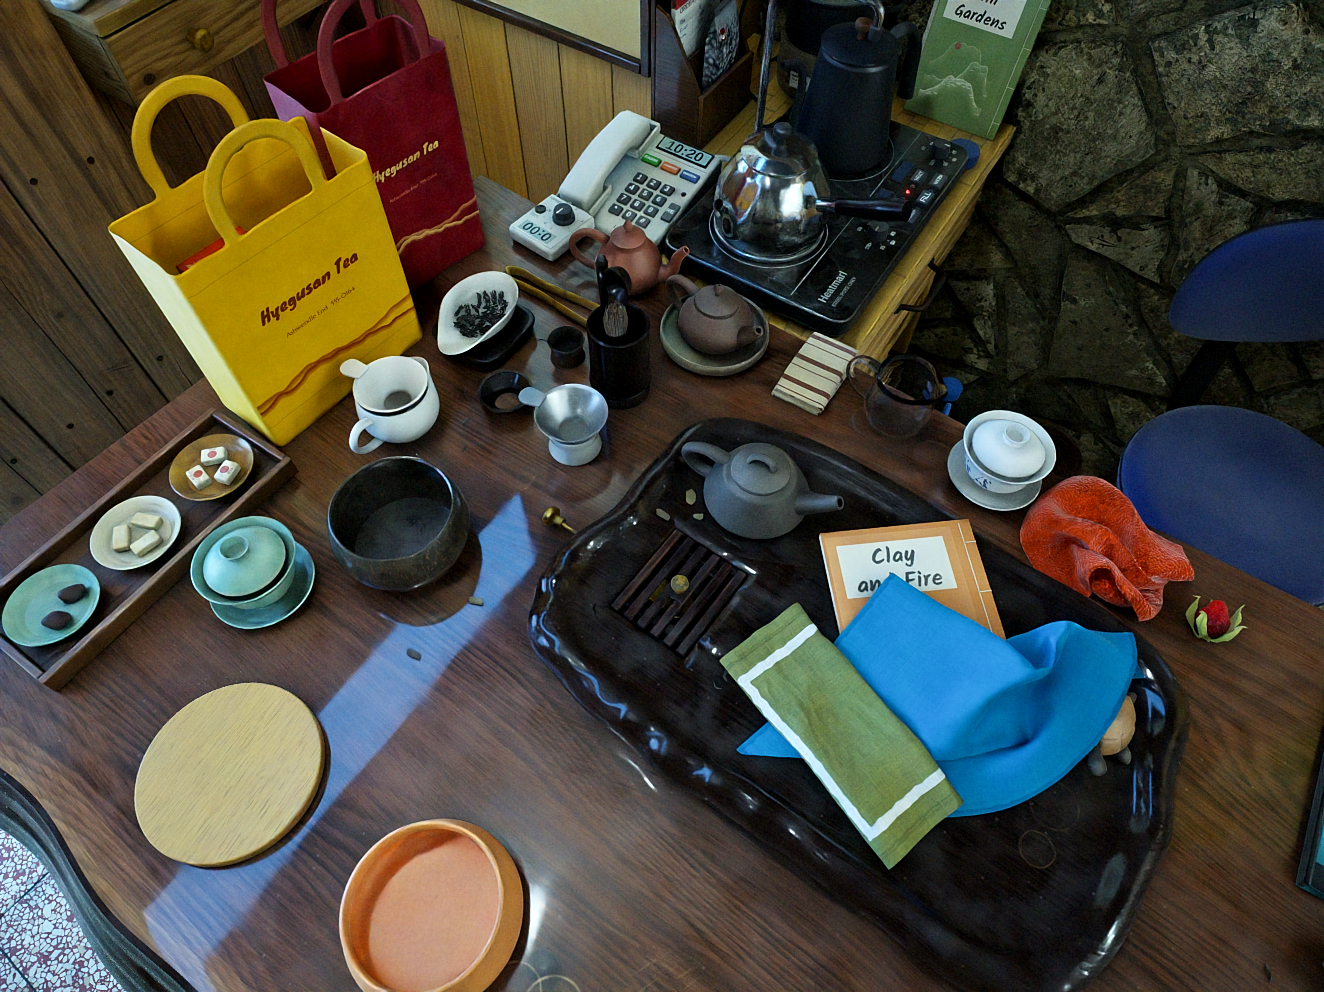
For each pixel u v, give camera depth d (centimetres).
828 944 68.7
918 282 133.1
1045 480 93.4
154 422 95.8
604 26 129.0
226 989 66.4
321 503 90.4
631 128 118.6
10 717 77.6
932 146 122.1
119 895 69.8
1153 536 85.4
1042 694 73.6
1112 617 78.4
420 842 71.1
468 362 100.8
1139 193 133.8
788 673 75.5
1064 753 70.3
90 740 76.6
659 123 130.8
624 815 73.8
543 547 87.9
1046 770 69.8
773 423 97.1
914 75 120.4
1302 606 85.6
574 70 139.8
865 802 68.5
